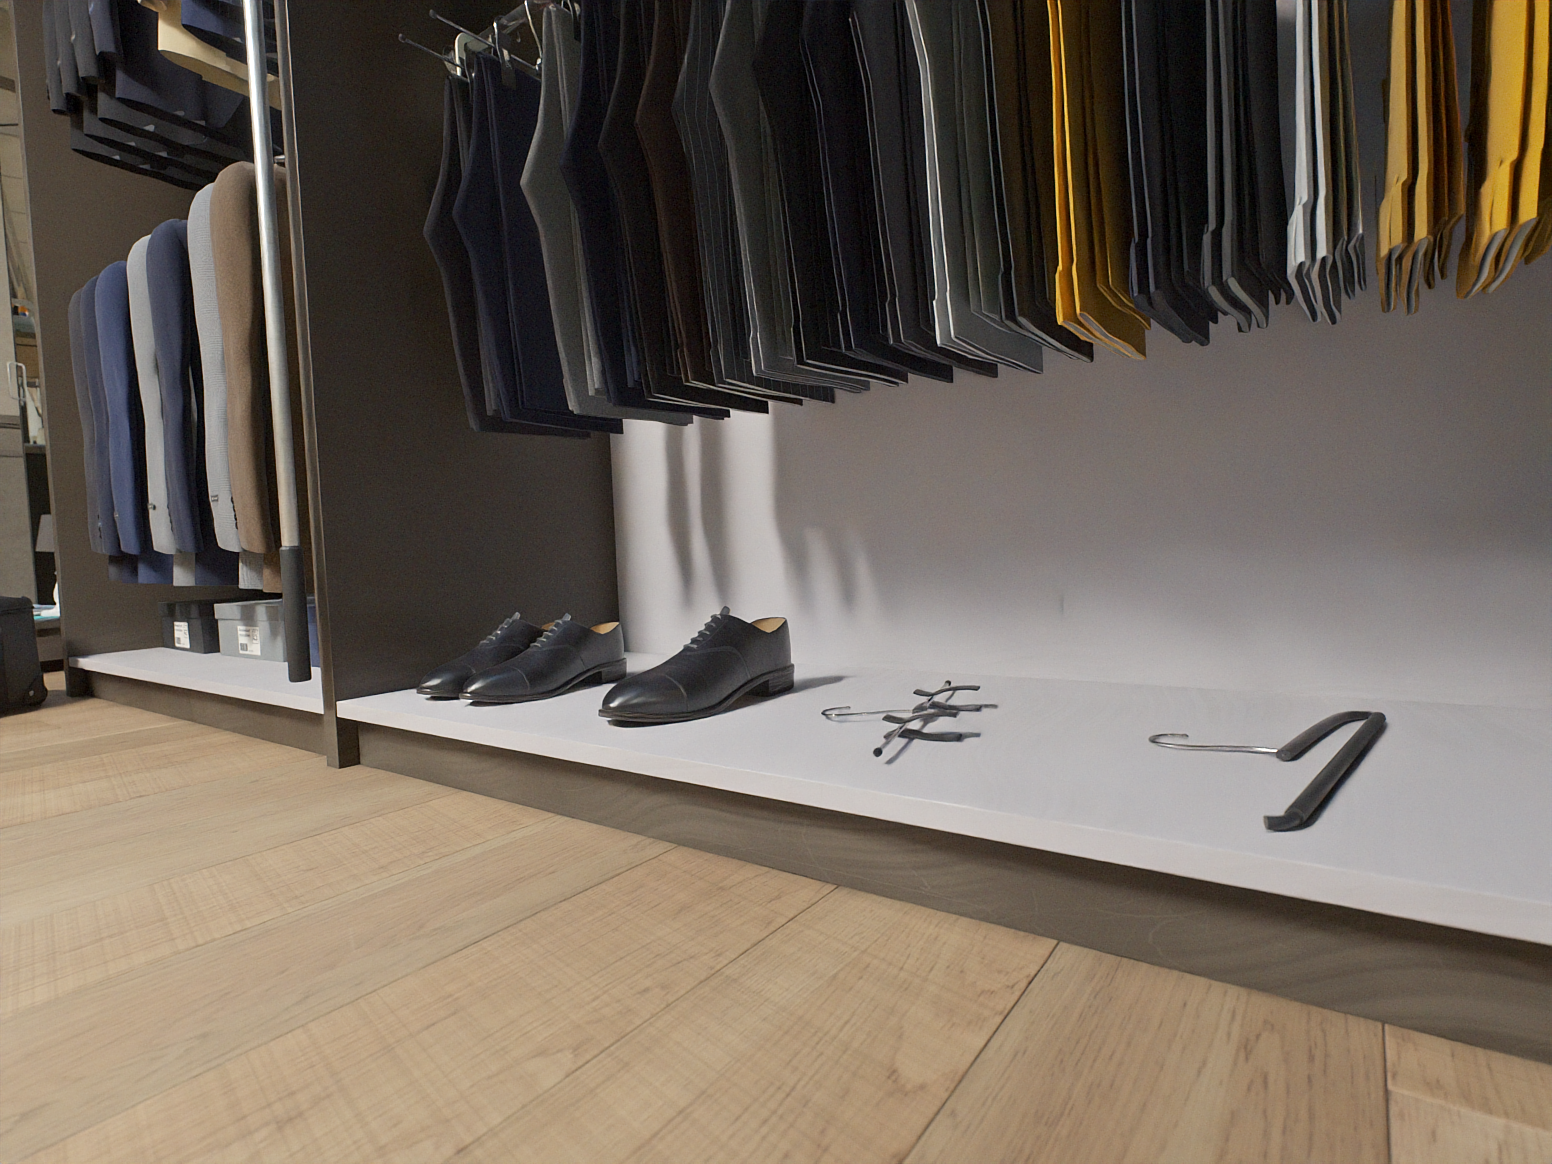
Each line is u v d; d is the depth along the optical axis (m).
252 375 1.305
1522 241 0.558
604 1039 0.495
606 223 1.008
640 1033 0.499
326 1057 0.489
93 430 1.853
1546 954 0.433
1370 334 0.882
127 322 1.715
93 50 1.670
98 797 1.080
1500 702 0.838
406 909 0.692
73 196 1.992
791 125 0.816
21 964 0.622
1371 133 0.871
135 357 1.743
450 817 0.934
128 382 1.713
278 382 1.120
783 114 0.805
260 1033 0.517
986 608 1.162
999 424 1.134
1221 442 0.973
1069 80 0.639
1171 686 1.020
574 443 1.530
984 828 0.589
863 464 1.267
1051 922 0.592
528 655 1.145
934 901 0.648
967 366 0.894
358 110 1.203
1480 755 0.670
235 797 1.054
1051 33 0.638
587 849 0.814
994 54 0.669
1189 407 0.991
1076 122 0.656
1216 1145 0.389
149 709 1.735
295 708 1.251
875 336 0.825
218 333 1.368
